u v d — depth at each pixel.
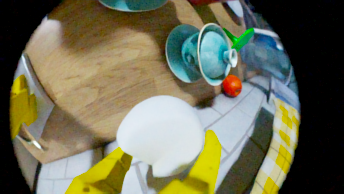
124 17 0.076
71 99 0.110
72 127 0.134
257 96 0.190
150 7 0.067
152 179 0.111
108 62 0.110
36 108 0.059
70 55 0.074
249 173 0.061
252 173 0.057
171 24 0.103
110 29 0.081
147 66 0.137
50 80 0.071
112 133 0.181
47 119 0.094
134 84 0.146
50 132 0.108
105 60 0.107
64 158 0.159
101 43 0.089
